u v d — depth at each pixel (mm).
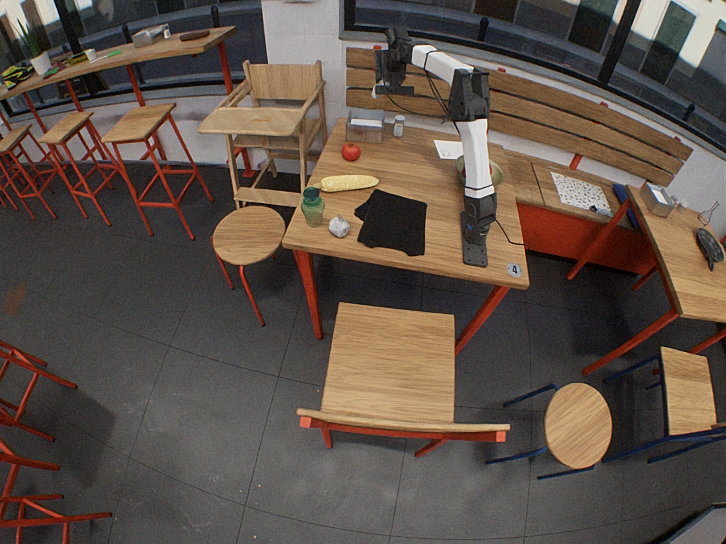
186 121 1904
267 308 1579
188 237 1828
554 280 1727
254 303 1359
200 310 1552
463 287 1685
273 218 1319
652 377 1337
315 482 1122
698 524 691
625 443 1141
